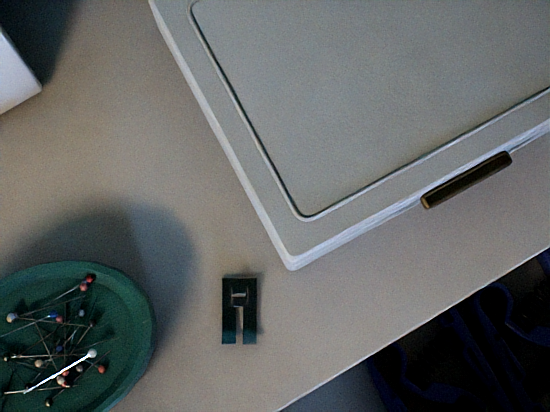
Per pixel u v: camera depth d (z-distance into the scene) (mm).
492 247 486
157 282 486
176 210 491
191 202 491
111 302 468
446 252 486
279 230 449
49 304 469
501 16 462
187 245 488
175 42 462
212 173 493
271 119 456
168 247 488
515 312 734
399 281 484
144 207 491
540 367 730
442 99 457
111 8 507
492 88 457
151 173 494
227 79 459
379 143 454
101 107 499
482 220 488
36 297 469
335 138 454
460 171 452
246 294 476
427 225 488
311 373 478
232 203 491
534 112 455
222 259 487
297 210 450
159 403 477
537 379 722
